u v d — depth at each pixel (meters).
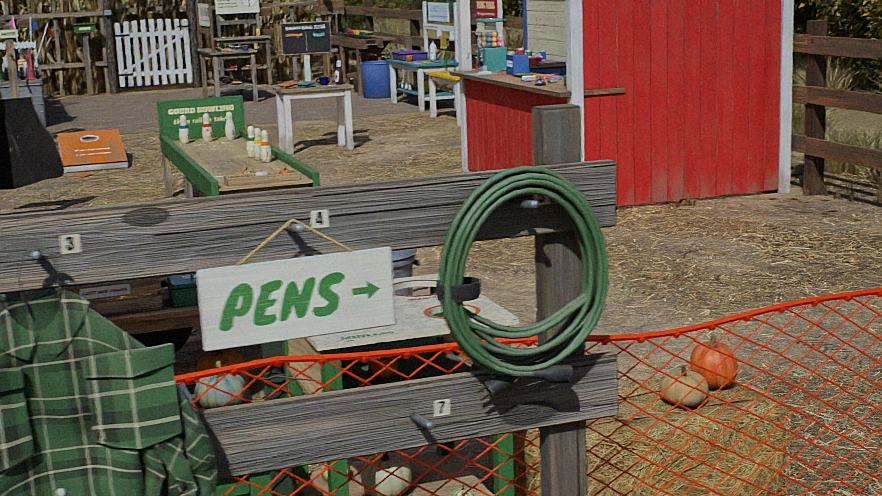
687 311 6.726
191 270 1.566
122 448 1.524
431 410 1.706
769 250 8.031
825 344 6.059
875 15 14.994
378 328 3.700
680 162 9.588
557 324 1.765
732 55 9.559
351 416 1.671
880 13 14.309
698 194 9.690
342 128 13.536
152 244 1.545
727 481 4.214
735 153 9.726
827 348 5.998
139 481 1.540
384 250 1.595
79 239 1.516
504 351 1.673
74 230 1.512
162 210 1.541
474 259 8.105
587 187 1.718
